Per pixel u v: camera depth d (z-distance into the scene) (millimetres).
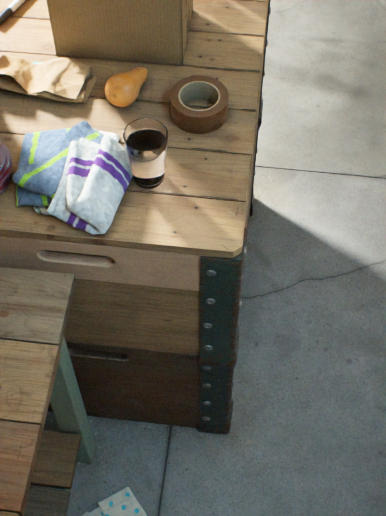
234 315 1665
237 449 2178
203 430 2188
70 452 1938
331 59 2970
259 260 2502
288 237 2548
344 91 2883
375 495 2111
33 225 1508
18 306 1487
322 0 3146
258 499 2105
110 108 1666
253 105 1672
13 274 1524
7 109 1665
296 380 2287
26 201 1511
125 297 1661
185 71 1724
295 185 2659
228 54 1752
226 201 1539
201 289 1594
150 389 2027
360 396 2261
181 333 1763
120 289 1637
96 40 1698
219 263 1509
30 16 1817
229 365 1847
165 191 1552
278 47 3003
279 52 2988
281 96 2869
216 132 1632
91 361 1930
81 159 1508
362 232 2559
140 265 1552
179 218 1518
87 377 2010
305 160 2712
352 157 2720
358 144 2751
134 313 1713
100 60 1742
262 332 2368
